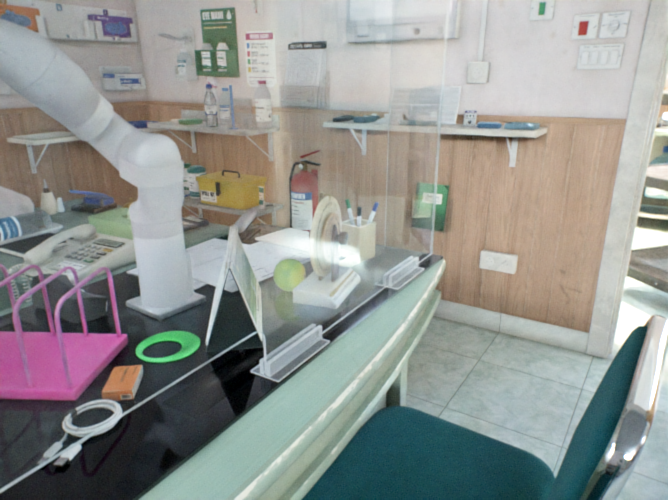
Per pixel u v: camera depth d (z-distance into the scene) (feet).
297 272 3.676
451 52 7.650
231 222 10.885
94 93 2.939
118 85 10.132
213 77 9.766
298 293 3.564
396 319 3.420
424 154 8.254
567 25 6.821
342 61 8.583
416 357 7.717
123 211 5.094
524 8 7.018
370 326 3.329
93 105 2.944
